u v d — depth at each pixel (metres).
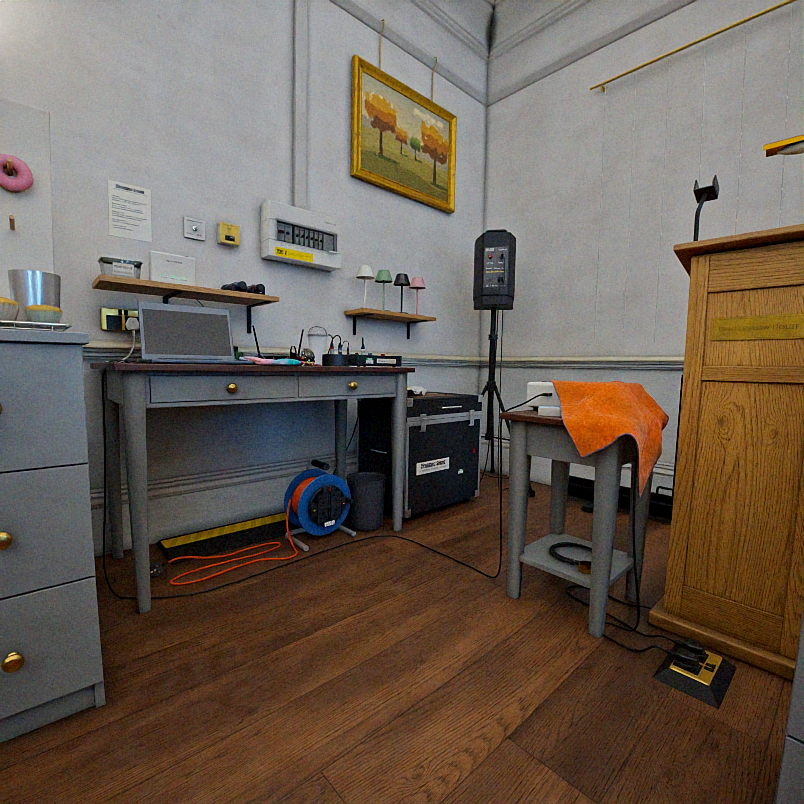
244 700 0.949
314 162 2.166
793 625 1.035
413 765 0.798
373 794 0.740
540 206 2.776
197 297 1.754
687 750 0.829
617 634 1.212
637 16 2.275
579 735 0.868
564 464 1.539
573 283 2.641
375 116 2.366
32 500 0.797
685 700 0.961
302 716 0.909
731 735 0.863
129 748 0.815
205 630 1.201
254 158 1.959
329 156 2.221
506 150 2.941
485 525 2.063
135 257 1.675
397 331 2.639
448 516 2.182
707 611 1.175
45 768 0.762
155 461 1.785
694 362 1.173
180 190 1.763
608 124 2.429
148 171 1.678
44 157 1.077
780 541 1.054
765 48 1.886
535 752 0.828
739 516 1.116
